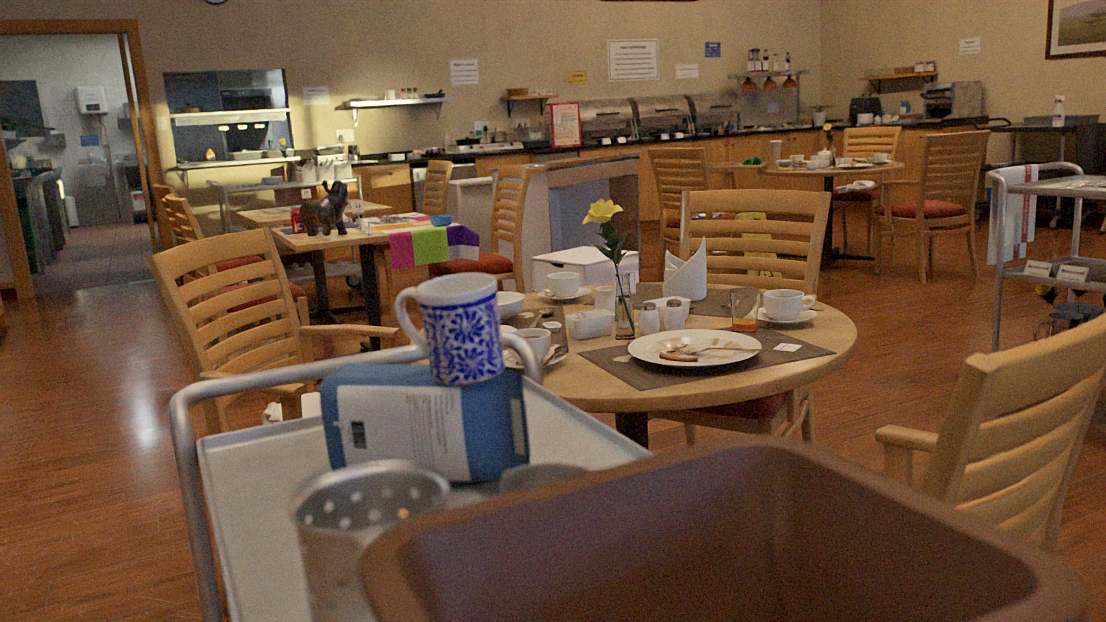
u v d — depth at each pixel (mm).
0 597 2377
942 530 482
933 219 5510
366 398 915
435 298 850
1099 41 7210
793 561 595
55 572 2497
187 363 4687
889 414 3331
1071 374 959
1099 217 7425
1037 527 1120
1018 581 439
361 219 4074
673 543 586
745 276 2663
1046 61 7660
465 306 851
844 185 7129
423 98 8117
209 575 1078
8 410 4048
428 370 931
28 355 5076
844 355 1733
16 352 5167
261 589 739
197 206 7428
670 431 3292
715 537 601
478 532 523
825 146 9417
